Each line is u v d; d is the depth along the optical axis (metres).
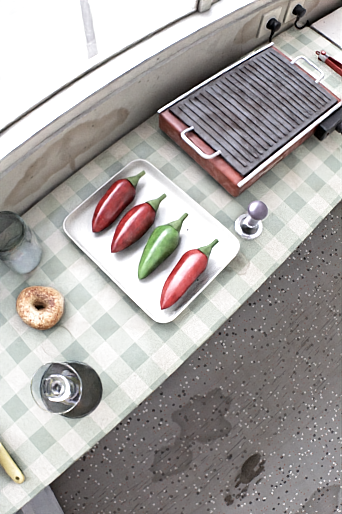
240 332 1.654
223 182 0.845
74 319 0.780
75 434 0.709
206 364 1.606
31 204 0.863
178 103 0.859
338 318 1.693
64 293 0.795
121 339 0.773
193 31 0.814
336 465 1.486
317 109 0.881
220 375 1.594
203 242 0.842
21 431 0.703
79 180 0.877
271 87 0.889
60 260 0.816
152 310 0.791
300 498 1.438
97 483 1.428
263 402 1.566
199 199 0.876
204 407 1.550
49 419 0.715
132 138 0.919
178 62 0.858
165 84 0.895
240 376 1.596
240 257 0.839
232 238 0.833
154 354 0.767
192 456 1.484
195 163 0.905
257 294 1.710
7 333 0.762
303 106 0.876
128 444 1.487
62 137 0.768
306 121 0.866
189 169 0.899
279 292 1.718
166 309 0.793
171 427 1.518
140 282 0.808
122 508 1.400
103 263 0.815
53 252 0.821
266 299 1.705
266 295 1.711
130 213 0.813
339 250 1.797
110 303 0.794
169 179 0.861
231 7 0.865
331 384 1.599
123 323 0.783
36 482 0.673
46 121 0.724
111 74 0.769
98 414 0.724
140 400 0.737
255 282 0.823
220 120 0.850
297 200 0.890
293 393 1.582
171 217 0.856
